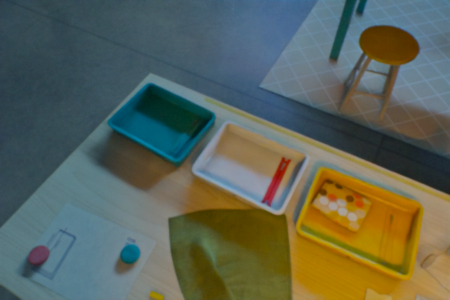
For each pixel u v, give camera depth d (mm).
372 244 881
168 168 1025
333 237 893
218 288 821
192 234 906
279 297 815
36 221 937
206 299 816
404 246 876
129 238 904
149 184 995
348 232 900
